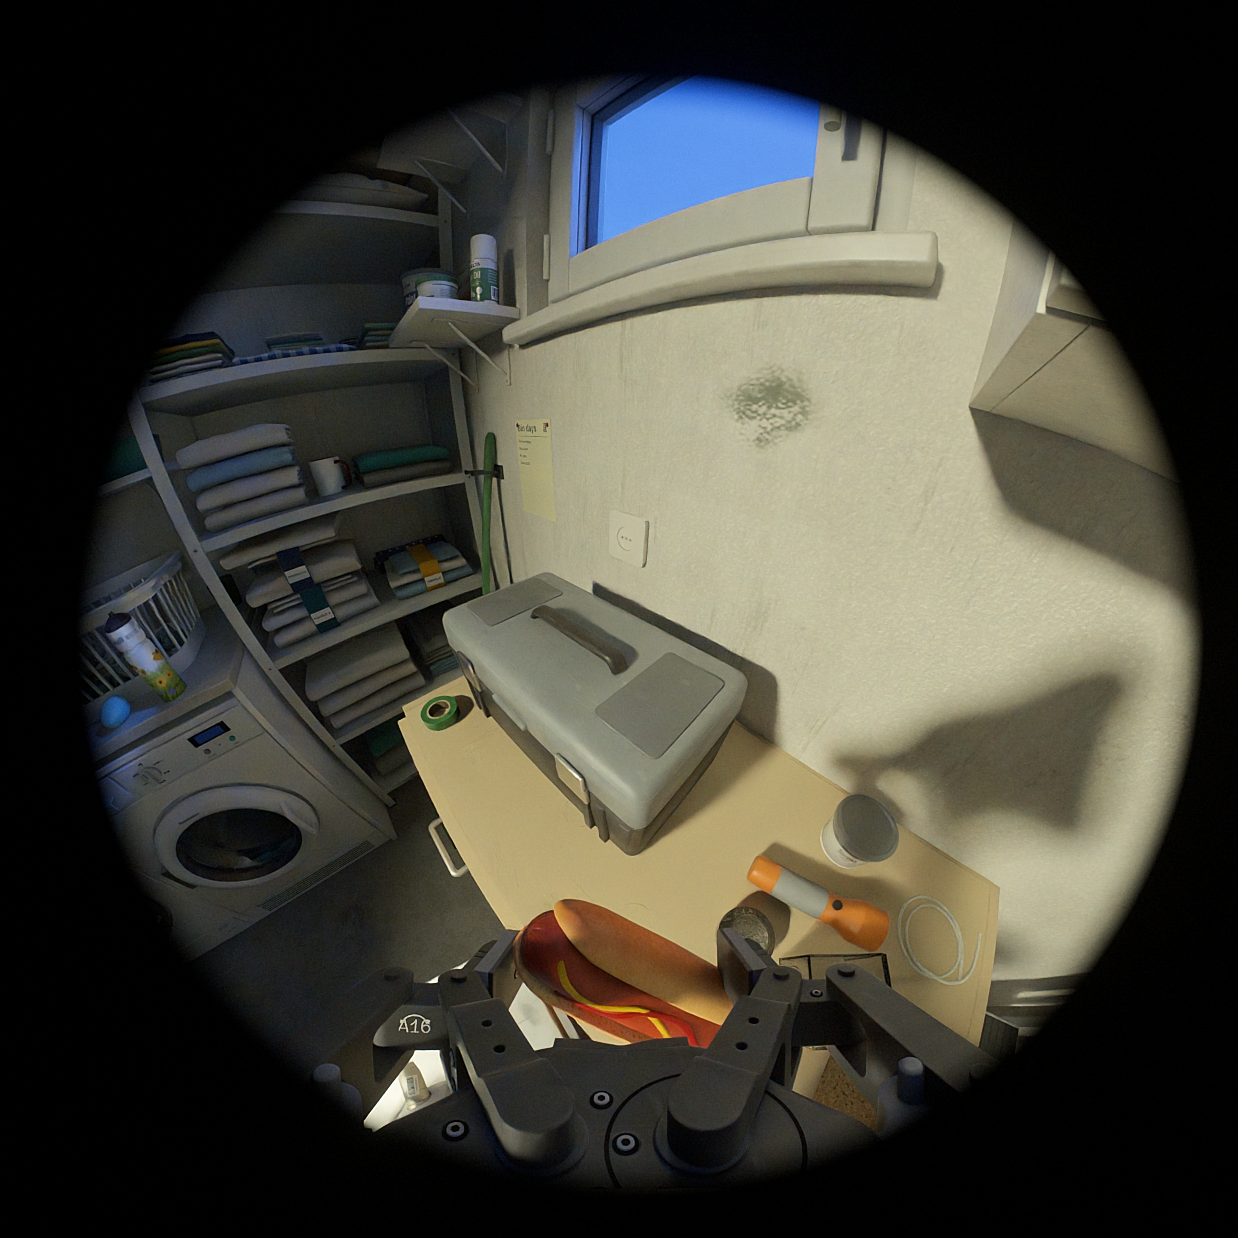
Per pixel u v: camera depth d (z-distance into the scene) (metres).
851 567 0.302
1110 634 0.146
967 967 0.203
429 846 0.993
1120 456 0.105
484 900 0.878
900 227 0.150
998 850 0.262
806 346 0.235
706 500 0.391
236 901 0.538
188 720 0.398
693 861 0.335
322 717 0.920
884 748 0.346
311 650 0.685
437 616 1.182
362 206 0.309
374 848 0.927
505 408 0.614
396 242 0.444
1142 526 0.109
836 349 0.220
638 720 0.286
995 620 0.218
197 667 0.454
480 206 0.382
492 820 0.358
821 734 0.408
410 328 0.427
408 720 0.467
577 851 0.339
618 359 0.379
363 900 0.790
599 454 0.485
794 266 0.181
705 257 0.217
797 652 0.389
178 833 0.375
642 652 0.370
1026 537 0.179
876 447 0.238
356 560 0.732
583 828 0.362
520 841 0.341
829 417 0.254
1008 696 0.225
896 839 0.289
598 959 0.076
